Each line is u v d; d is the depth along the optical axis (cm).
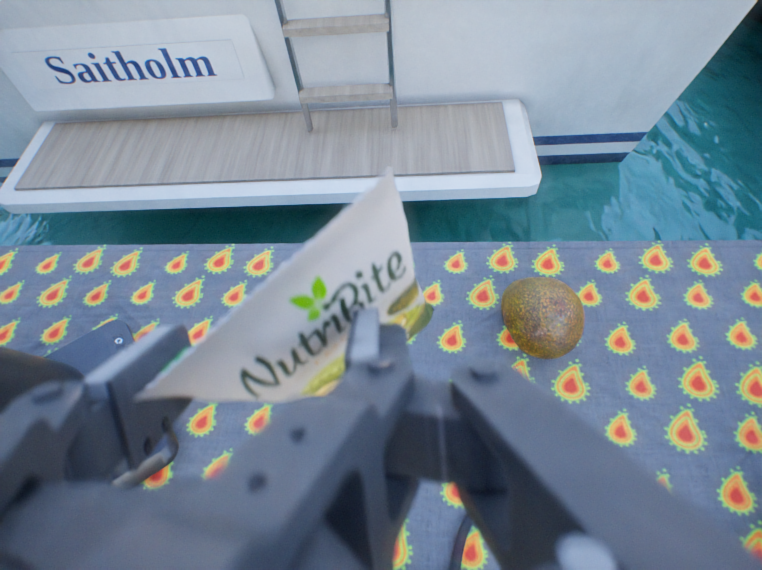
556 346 40.8
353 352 9.7
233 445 43.6
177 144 180.5
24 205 175.0
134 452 10.2
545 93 179.8
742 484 38.7
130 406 10.2
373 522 6.6
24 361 37.6
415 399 8.4
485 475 7.9
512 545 6.5
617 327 47.4
